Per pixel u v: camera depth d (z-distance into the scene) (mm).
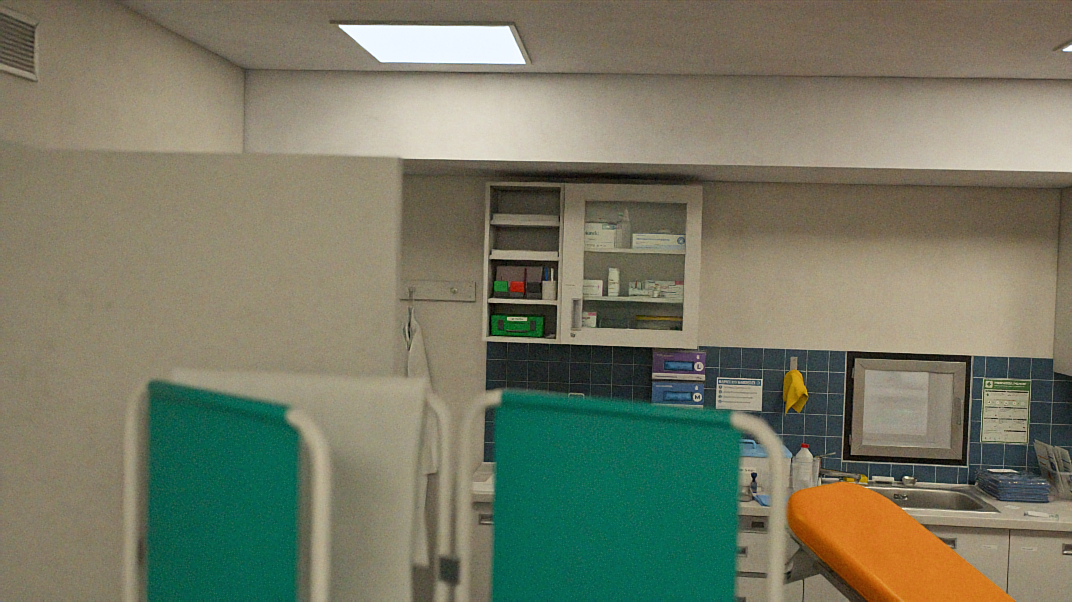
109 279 1789
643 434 1334
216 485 1319
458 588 1455
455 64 3680
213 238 1769
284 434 1217
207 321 1775
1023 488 4096
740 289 4447
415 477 1487
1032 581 3815
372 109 3858
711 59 3462
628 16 2900
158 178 1774
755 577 3912
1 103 2385
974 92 3657
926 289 4376
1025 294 4339
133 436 1463
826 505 3269
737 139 3739
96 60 2805
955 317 4369
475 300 4554
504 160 3820
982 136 3660
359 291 1749
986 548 3826
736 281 4447
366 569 1464
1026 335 4345
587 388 4515
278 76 3886
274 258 1761
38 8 2522
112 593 1809
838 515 3231
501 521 1431
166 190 1774
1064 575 3804
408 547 1452
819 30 3002
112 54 2892
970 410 4376
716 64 3544
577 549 1380
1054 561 3805
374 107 3857
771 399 4443
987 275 4351
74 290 1795
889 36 3052
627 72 3737
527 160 3811
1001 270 4345
